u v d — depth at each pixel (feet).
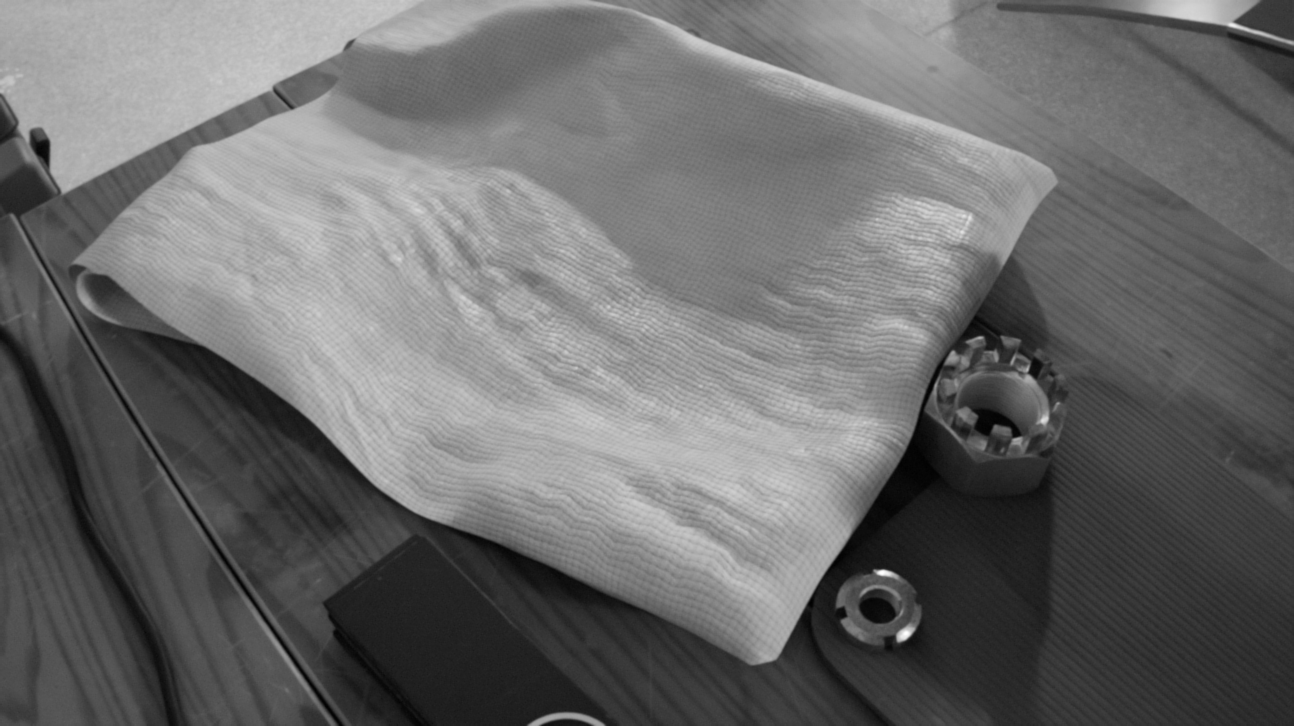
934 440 1.261
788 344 1.401
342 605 1.106
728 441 1.276
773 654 1.058
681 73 1.634
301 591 1.188
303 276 1.387
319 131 1.660
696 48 1.651
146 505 1.254
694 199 1.551
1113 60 6.750
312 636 1.152
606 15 1.735
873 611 1.166
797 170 1.530
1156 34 6.980
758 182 1.539
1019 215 1.470
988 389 1.310
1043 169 1.528
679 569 1.107
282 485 1.279
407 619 1.098
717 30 1.892
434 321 1.427
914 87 1.795
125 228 1.419
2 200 2.878
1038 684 1.105
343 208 1.493
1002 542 1.220
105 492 1.264
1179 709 1.079
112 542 1.219
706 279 1.474
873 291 1.393
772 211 1.512
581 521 1.164
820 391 1.339
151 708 1.087
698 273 1.482
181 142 1.696
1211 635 1.135
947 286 1.358
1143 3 1.140
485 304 1.459
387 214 1.487
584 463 1.231
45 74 6.615
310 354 1.311
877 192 1.484
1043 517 1.241
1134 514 1.242
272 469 1.293
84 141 6.148
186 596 1.177
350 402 1.305
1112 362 1.414
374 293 1.410
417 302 1.430
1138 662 1.118
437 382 1.373
